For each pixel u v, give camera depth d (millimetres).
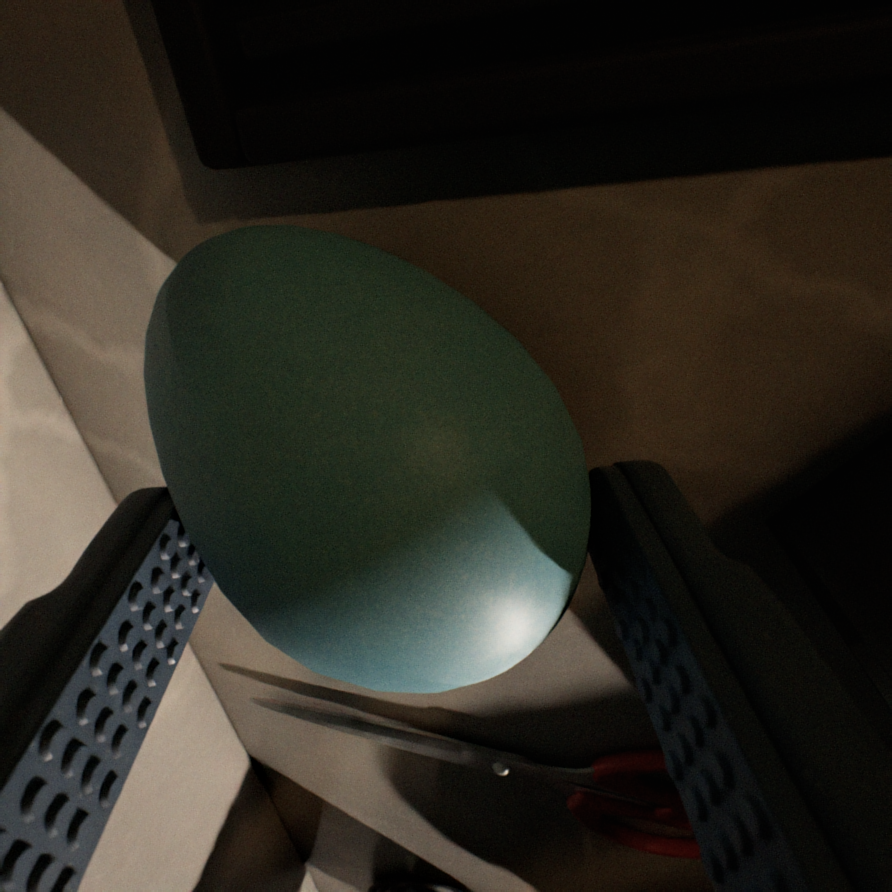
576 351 93
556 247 84
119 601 57
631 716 152
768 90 62
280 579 52
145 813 147
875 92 67
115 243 96
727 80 62
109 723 54
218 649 168
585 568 122
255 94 75
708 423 96
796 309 83
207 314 53
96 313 105
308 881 273
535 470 55
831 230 76
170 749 158
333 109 70
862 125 69
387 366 51
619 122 73
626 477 70
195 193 88
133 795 142
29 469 109
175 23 68
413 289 58
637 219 79
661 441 100
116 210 92
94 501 126
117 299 102
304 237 59
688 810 51
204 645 168
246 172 85
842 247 77
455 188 81
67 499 119
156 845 152
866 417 91
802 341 85
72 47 79
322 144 73
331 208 86
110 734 54
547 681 149
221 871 188
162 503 71
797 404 91
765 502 104
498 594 54
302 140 73
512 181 79
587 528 66
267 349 50
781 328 85
